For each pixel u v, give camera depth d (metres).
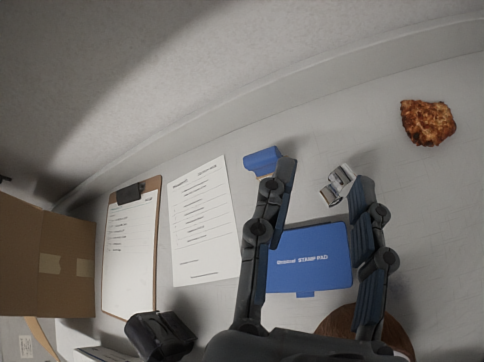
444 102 0.215
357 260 0.112
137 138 0.430
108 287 0.469
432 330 0.163
